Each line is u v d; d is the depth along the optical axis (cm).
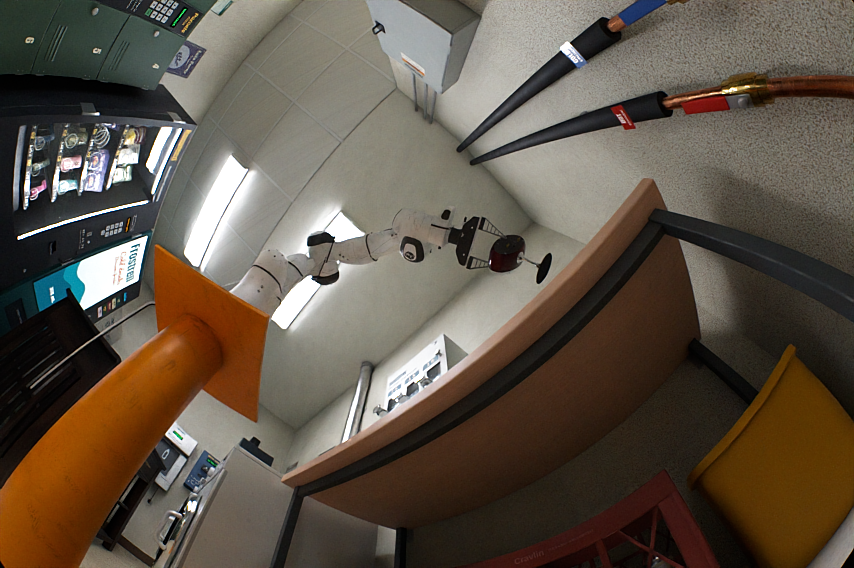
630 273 36.3
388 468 57.1
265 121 179.8
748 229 22.0
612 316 43.4
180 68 100.2
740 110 11.9
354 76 171.2
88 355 44.5
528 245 188.1
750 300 27.7
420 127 186.7
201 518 34.3
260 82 166.4
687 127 24.5
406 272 222.9
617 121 35.3
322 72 169.3
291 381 262.5
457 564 50.4
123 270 112.6
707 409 33.7
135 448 16.3
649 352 46.9
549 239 169.0
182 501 107.3
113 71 35.7
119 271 108.0
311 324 238.8
